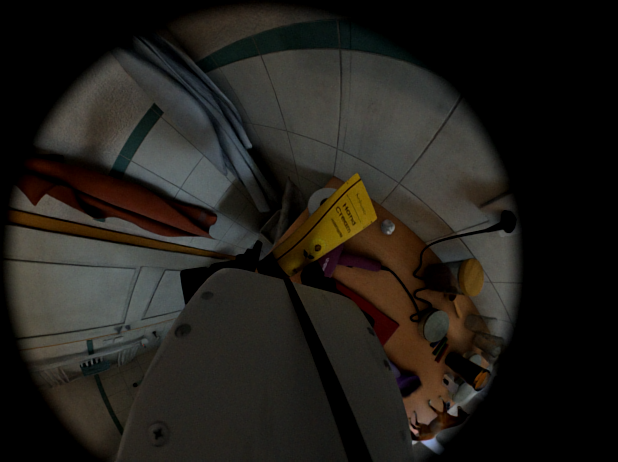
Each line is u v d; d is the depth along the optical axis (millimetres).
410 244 307
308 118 267
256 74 197
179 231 616
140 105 218
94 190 229
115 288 560
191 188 596
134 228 500
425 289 274
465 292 136
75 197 197
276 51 118
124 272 562
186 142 424
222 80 255
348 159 307
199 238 872
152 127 297
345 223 113
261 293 61
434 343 226
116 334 754
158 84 158
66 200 179
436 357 217
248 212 1060
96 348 618
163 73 139
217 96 289
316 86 166
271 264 128
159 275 791
